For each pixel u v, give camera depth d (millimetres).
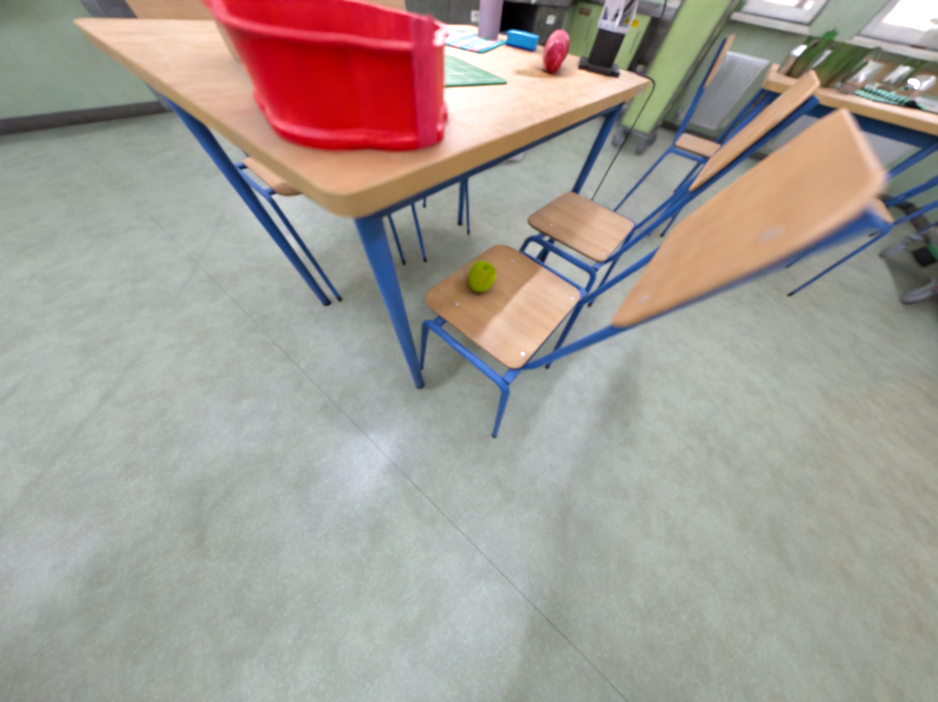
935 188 2353
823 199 141
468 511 713
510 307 554
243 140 241
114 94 1653
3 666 488
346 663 538
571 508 747
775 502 823
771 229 159
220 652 527
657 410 960
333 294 1090
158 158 1511
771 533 771
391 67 203
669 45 1961
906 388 1175
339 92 209
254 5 245
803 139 249
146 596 557
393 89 215
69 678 489
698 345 1174
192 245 1153
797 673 609
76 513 618
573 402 938
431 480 745
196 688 499
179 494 660
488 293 570
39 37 1384
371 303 1087
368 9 287
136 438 718
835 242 137
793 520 799
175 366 842
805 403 1060
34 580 551
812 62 1036
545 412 904
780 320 1345
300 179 215
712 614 651
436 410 862
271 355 903
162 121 1772
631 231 825
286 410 806
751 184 263
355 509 686
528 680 554
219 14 176
